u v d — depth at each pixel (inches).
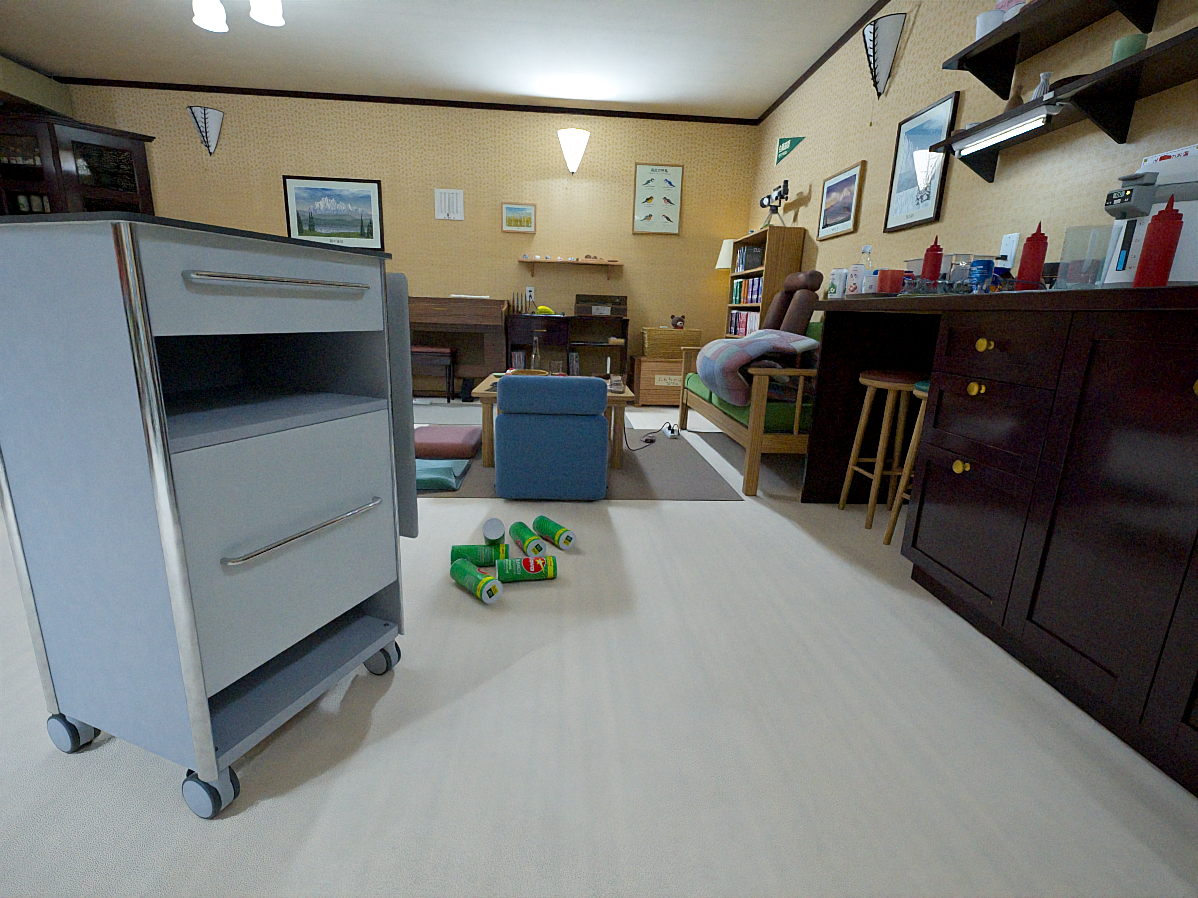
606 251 190.33
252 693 38.16
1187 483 37.09
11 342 30.40
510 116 178.76
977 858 33.05
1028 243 60.63
